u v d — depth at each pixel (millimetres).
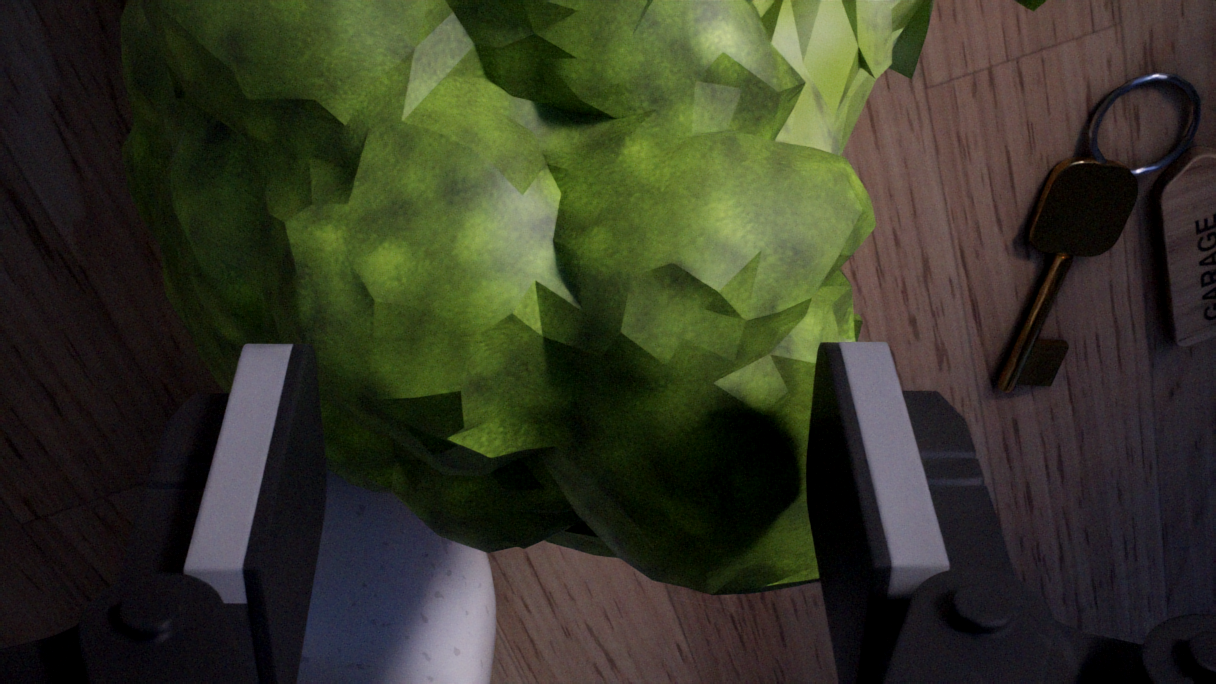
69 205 320
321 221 188
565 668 428
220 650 135
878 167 350
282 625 156
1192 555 449
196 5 189
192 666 134
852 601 157
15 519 365
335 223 187
